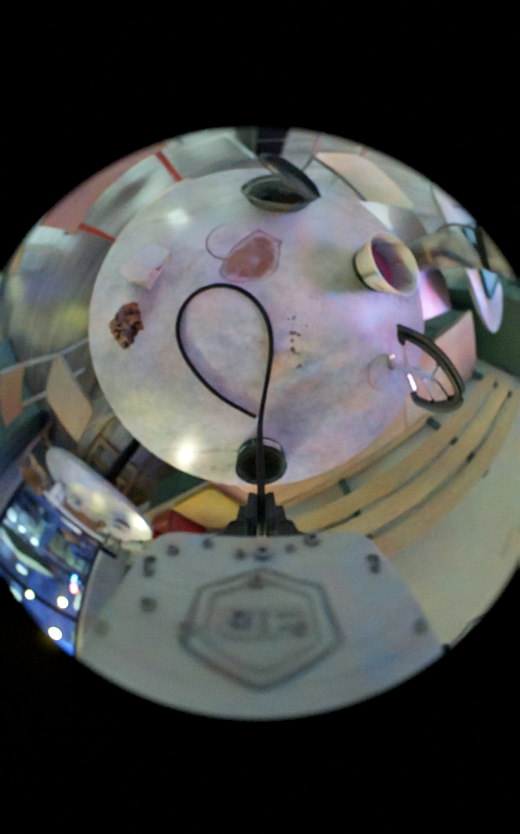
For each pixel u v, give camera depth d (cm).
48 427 94.4
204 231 11.4
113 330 14.3
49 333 56.4
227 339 19.7
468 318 30.3
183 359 20.6
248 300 17.3
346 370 22.1
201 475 31.8
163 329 18.2
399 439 69.4
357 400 24.7
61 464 31.7
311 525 70.0
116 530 41.9
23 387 60.8
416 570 27.7
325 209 9.0
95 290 12.6
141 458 127.1
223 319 18.4
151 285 14.5
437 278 17.5
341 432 27.8
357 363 21.6
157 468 133.2
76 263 34.3
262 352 20.8
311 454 30.0
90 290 53.2
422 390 55.2
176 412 24.6
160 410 24.2
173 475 118.5
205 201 8.2
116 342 18.0
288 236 12.4
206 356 20.7
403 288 12.2
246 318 18.5
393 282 13.6
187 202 7.8
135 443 80.7
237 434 27.1
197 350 20.2
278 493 82.9
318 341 20.1
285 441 28.1
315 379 22.8
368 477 74.7
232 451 28.8
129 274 11.2
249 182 5.5
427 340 10.9
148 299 15.7
